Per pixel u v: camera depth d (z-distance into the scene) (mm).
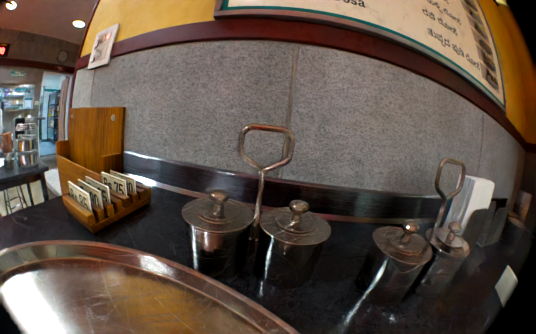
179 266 134
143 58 357
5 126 1022
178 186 352
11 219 67
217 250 144
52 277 62
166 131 367
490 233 97
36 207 130
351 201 296
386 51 263
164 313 94
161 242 187
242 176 325
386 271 107
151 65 355
